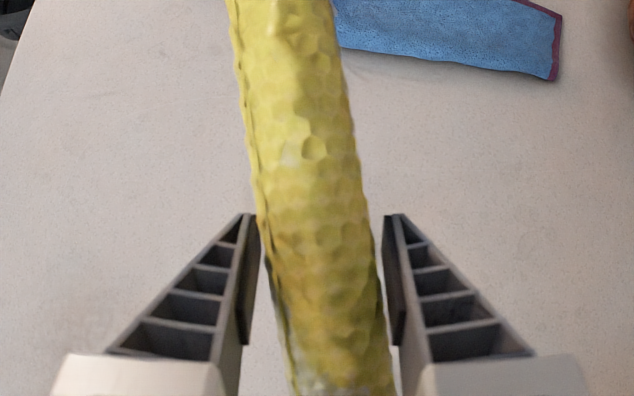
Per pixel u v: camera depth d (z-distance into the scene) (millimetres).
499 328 92
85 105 274
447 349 93
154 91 274
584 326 230
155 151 264
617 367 224
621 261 238
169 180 259
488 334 93
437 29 269
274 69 112
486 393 73
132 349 90
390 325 111
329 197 111
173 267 247
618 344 227
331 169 112
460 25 272
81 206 258
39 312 243
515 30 271
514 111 262
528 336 231
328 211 110
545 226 245
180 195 257
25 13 1082
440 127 261
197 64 277
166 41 282
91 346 238
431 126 261
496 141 258
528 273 239
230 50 278
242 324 104
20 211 259
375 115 264
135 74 277
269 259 118
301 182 110
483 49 263
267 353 235
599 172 251
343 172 113
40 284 247
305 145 110
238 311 102
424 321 101
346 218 112
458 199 251
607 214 245
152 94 273
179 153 263
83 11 293
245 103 126
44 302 245
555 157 254
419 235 118
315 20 113
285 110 111
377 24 266
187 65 277
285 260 112
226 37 281
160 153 263
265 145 114
